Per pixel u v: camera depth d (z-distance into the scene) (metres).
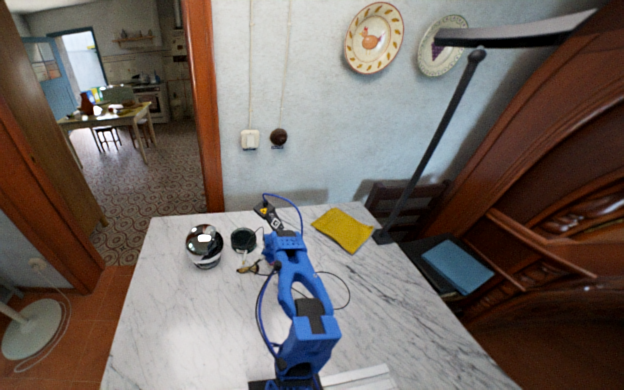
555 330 0.980
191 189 2.361
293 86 0.631
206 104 0.634
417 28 0.537
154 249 0.629
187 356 0.391
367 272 0.530
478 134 0.768
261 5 0.502
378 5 0.487
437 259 0.707
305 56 0.581
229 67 0.589
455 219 0.866
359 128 0.728
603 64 0.497
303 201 0.926
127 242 1.730
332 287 0.504
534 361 0.881
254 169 0.807
